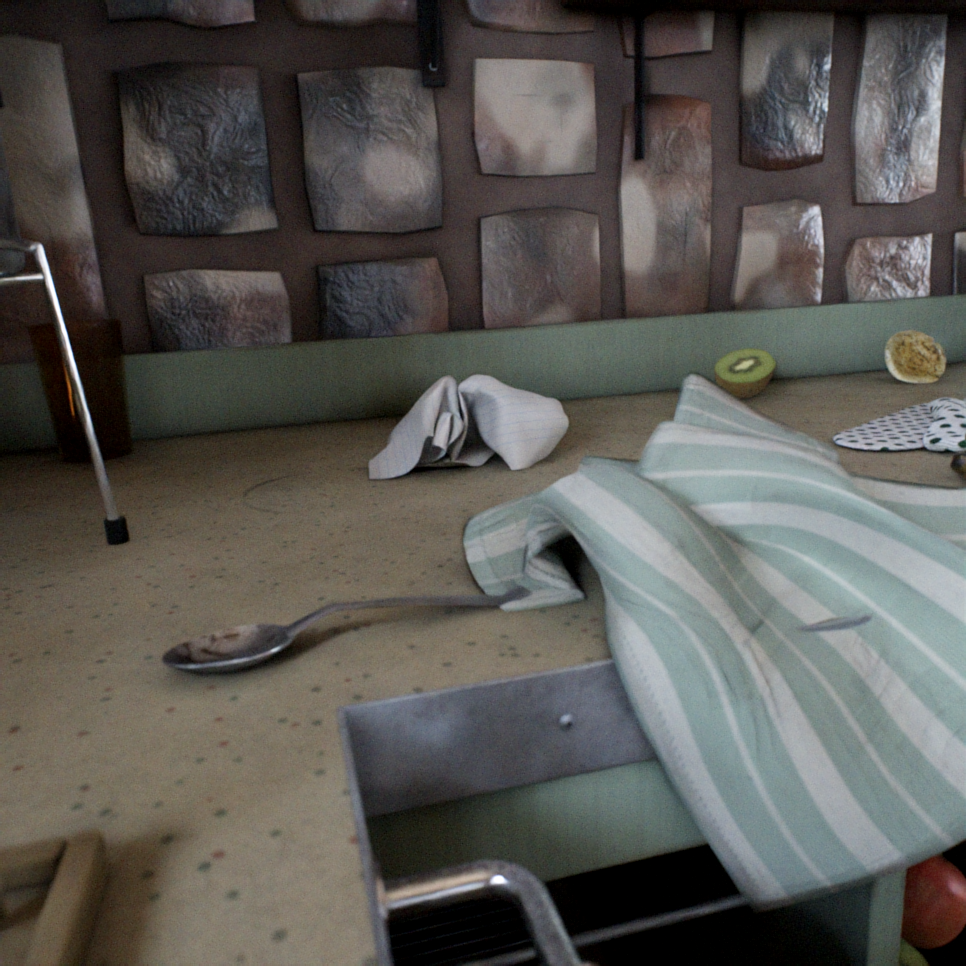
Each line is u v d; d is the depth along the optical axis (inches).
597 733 11.80
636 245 34.49
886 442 23.12
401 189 31.65
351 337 32.50
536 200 33.32
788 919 18.41
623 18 32.25
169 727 10.56
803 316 36.53
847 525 12.68
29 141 28.28
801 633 12.23
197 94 29.29
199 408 31.13
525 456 23.14
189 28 28.96
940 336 38.54
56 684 11.90
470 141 32.17
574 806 12.26
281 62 29.91
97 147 29.09
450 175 32.27
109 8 28.03
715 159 34.78
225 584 15.51
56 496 23.02
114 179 29.45
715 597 11.69
